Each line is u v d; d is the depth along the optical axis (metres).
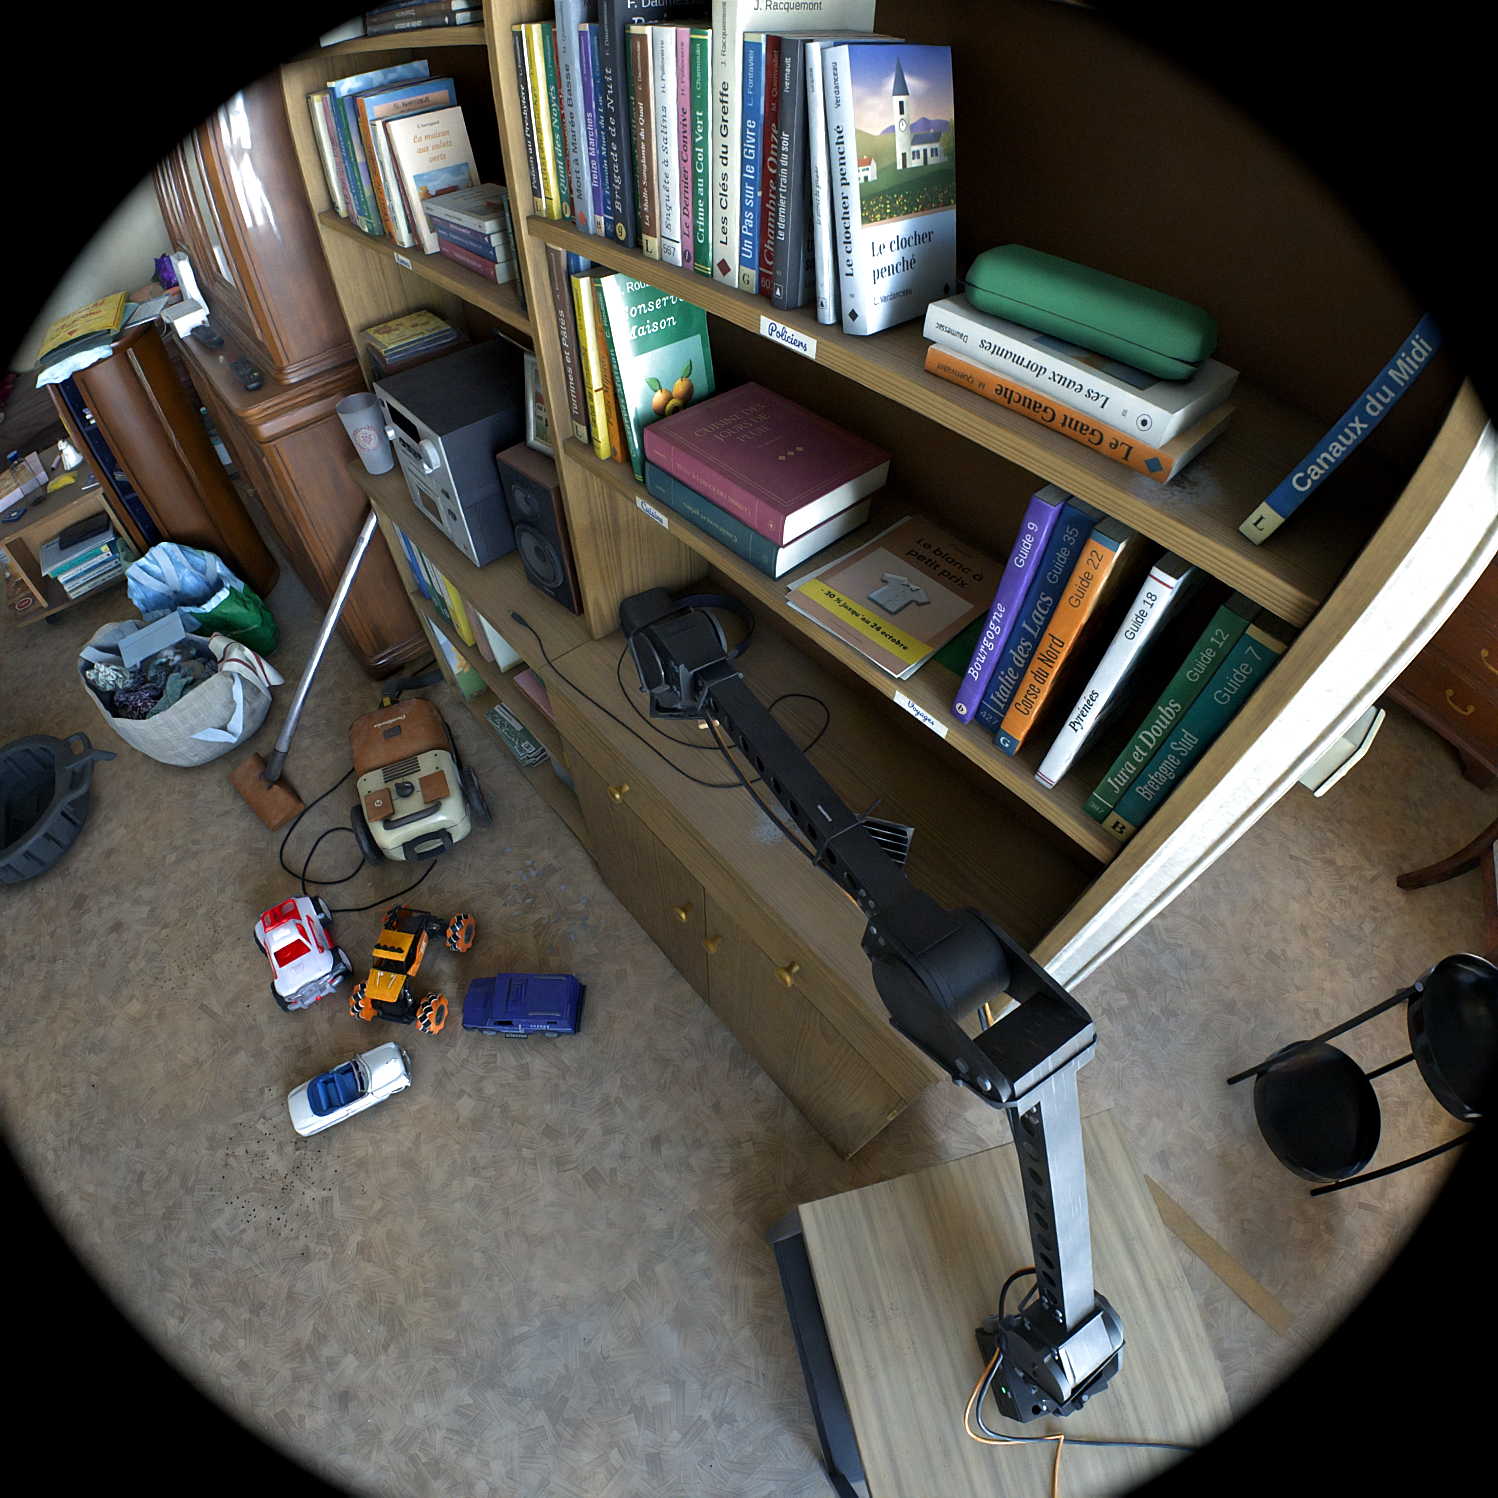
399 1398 1.146
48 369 1.543
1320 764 0.648
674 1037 1.574
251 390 1.512
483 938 1.702
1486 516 0.408
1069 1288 0.511
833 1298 0.711
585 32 0.503
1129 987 1.646
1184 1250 1.307
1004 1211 0.760
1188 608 0.522
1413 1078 1.482
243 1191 1.345
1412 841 1.885
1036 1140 0.454
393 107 0.855
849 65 0.383
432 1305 1.249
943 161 0.463
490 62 0.574
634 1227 1.349
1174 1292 0.701
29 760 1.892
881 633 0.686
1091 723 0.518
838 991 0.876
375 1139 1.426
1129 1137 1.446
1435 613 0.474
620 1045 1.561
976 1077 0.437
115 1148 1.366
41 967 1.599
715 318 0.904
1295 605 0.351
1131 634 0.453
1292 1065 1.431
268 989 1.608
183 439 1.945
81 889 1.737
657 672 0.698
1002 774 0.604
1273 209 0.412
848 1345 0.684
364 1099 1.418
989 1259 0.731
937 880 0.924
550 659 1.149
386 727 1.813
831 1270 0.727
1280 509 0.348
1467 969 1.072
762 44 0.413
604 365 0.772
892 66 0.400
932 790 1.008
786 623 1.160
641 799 1.090
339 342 1.557
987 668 0.571
